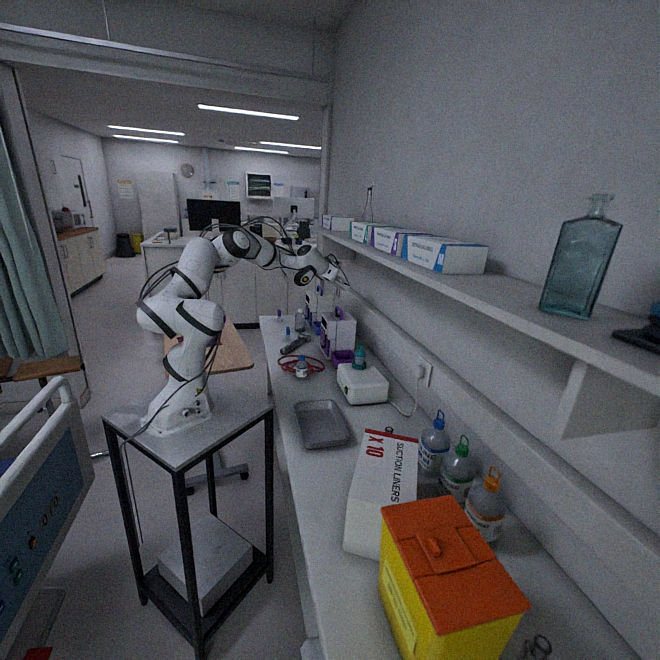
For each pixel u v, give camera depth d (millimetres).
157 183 8203
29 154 2140
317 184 9560
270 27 2130
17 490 949
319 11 1972
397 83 1432
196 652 1231
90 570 1573
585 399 515
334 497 912
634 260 609
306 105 2383
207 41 2080
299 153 8570
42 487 1061
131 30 1981
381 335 1566
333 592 695
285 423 1194
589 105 675
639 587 579
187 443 1018
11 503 923
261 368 3453
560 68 731
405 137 1383
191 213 4205
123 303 5100
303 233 6297
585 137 684
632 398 542
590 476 701
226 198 9122
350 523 742
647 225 588
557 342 489
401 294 1467
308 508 875
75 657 1290
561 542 772
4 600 887
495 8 901
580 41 689
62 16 1895
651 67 577
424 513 628
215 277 4059
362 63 1796
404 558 548
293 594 1522
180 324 1007
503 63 880
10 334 2263
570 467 731
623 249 625
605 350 440
